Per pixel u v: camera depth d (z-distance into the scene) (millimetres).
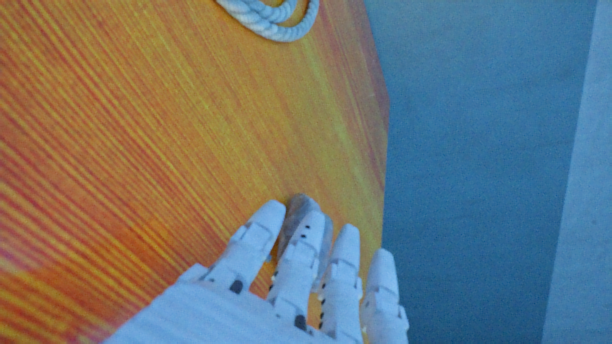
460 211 1168
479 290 1513
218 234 170
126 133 129
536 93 815
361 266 397
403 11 744
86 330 105
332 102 383
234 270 92
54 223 101
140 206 130
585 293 1364
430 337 2002
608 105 801
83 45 118
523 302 1510
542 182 1005
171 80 155
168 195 143
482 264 1365
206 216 163
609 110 809
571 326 1575
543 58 755
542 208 1080
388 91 892
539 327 1644
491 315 1656
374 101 632
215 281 83
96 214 114
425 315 1805
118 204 122
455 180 1070
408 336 2059
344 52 469
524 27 718
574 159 926
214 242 166
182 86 161
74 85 113
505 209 1117
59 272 101
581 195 1010
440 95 870
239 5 201
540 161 953
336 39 439
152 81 144
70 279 103
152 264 131
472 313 1681
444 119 919
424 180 1097
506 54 765
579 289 1353
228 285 85
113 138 123
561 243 1180
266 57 246
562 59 748
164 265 136
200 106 171
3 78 95
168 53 155
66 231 104
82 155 112
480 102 862
